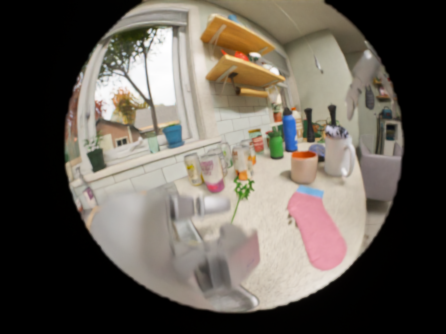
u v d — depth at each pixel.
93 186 0.190
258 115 0.812
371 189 0.406
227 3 0.504
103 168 0.248
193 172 0.361
